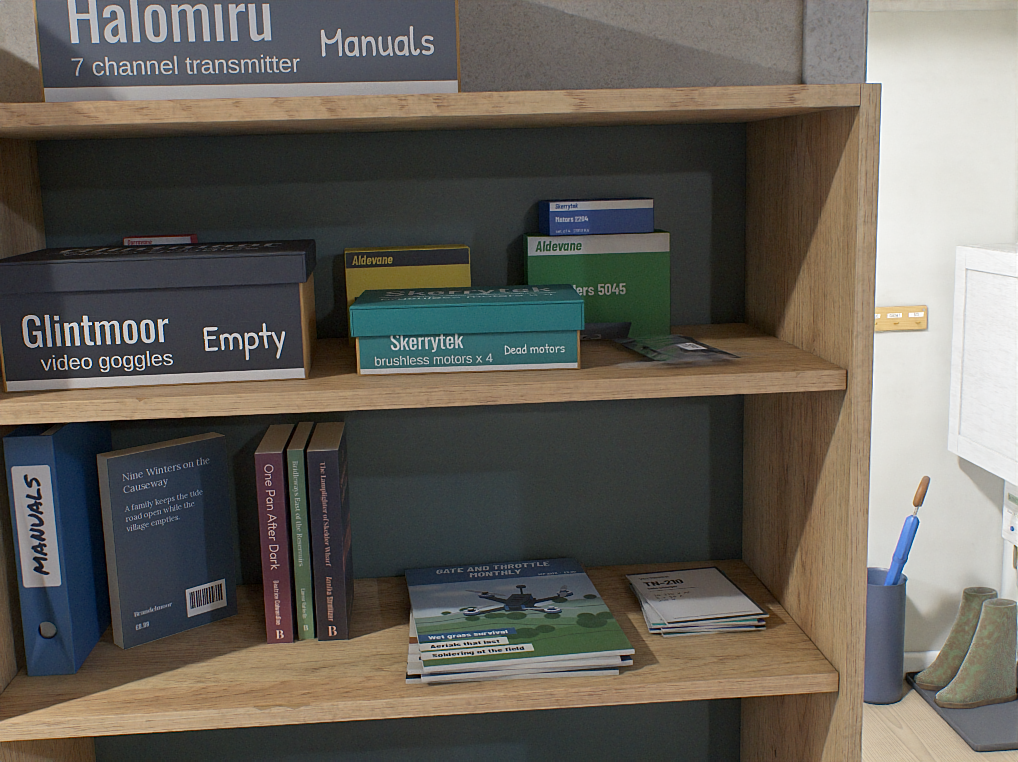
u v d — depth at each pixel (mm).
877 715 3913
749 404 1317
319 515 1141
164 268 1000
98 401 966
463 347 1040
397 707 1034
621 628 1176
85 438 1162
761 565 1296
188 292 1009
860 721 1057
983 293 3706
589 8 1258
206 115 921
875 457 4037
